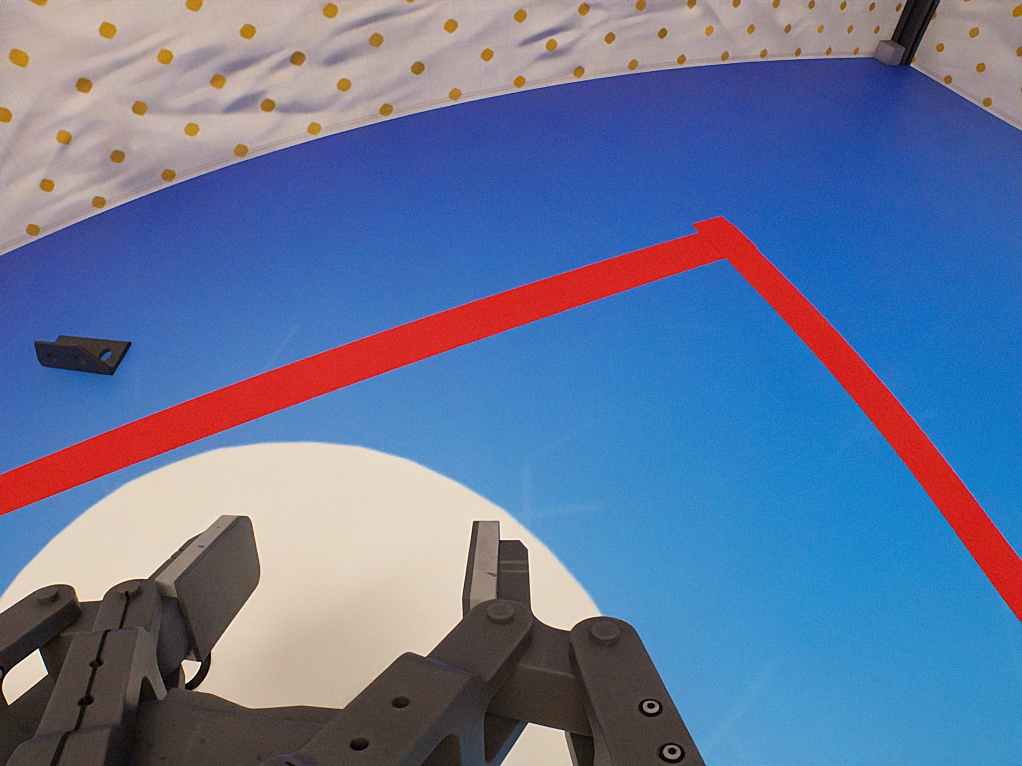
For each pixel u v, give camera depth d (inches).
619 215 14.57
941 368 11.51
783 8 20.00
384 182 15.56
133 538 9.25
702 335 12.06
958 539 8.98
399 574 9.02
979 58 20.75
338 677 8.00
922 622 8.12
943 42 21.93
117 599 3.81
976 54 20.79
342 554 9.21
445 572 9.04
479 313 12.44
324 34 14.71
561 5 16.92
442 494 9.88
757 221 14.57
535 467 10.19
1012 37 19.32
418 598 8.78
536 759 7.31
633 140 16.97
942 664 7.64
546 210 14.67
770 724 7.41
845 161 16.91
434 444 10.49
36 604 3.59
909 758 6.82
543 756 7.33
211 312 12.61
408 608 8.68
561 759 7.30
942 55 22.26
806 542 9.19
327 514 9.64
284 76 15.18
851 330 12.19
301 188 15.52
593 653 3.43
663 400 11.04
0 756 2.95
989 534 8.97
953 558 8.77
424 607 8.69
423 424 10.75
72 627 3.65
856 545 9.09
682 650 8.21
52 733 2.24
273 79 15.10
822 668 7.85
